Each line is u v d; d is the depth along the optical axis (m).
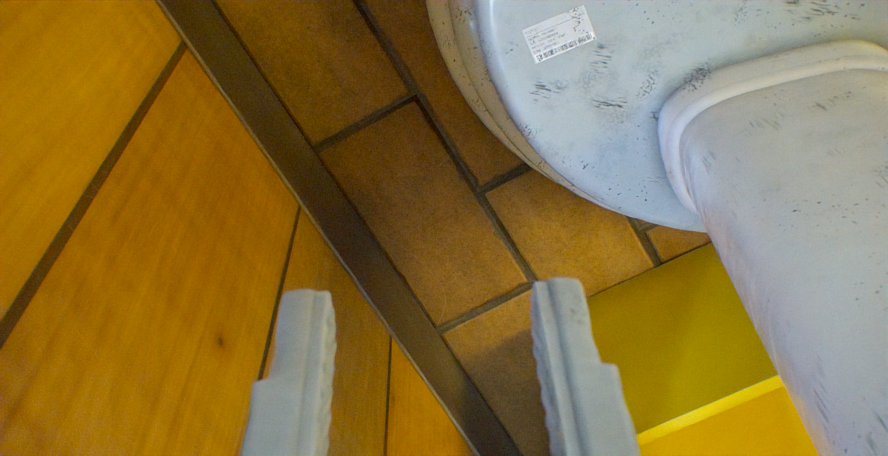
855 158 0.584
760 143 0.631
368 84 0.917
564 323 0.251
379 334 0.882
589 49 0.718
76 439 0.463
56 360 0.477
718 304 0.898
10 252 0.484
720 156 0.643
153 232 0.615
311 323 0.255
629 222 0.974
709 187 0.637
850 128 0.616
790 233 0.543
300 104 0.924
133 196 0.614
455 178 0.955
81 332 0.504
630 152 0.749
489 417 1.044
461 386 1.008
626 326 0.936
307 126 0.933
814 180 0.576
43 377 0.463
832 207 0.547
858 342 0.457
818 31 0.714
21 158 0.528
